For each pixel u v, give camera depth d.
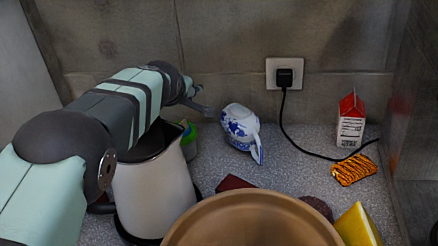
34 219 0.267
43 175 0.292
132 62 0.924
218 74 0.917
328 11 0.787
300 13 0.797
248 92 0.939
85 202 0.321
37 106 0.853
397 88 0.735
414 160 0.719
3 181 0.287
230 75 0.914
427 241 0.651
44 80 0.877
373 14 0.780
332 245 0.589
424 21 0.599
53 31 0.894
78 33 0.890
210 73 0.921
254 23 0.824
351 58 0.848
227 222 0.676
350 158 0.849
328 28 0.810
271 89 0.925
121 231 0.750
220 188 0.770
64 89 0.951
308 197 0.780
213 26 0.839
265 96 0.940
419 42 0.621
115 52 0.911
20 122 0.795
